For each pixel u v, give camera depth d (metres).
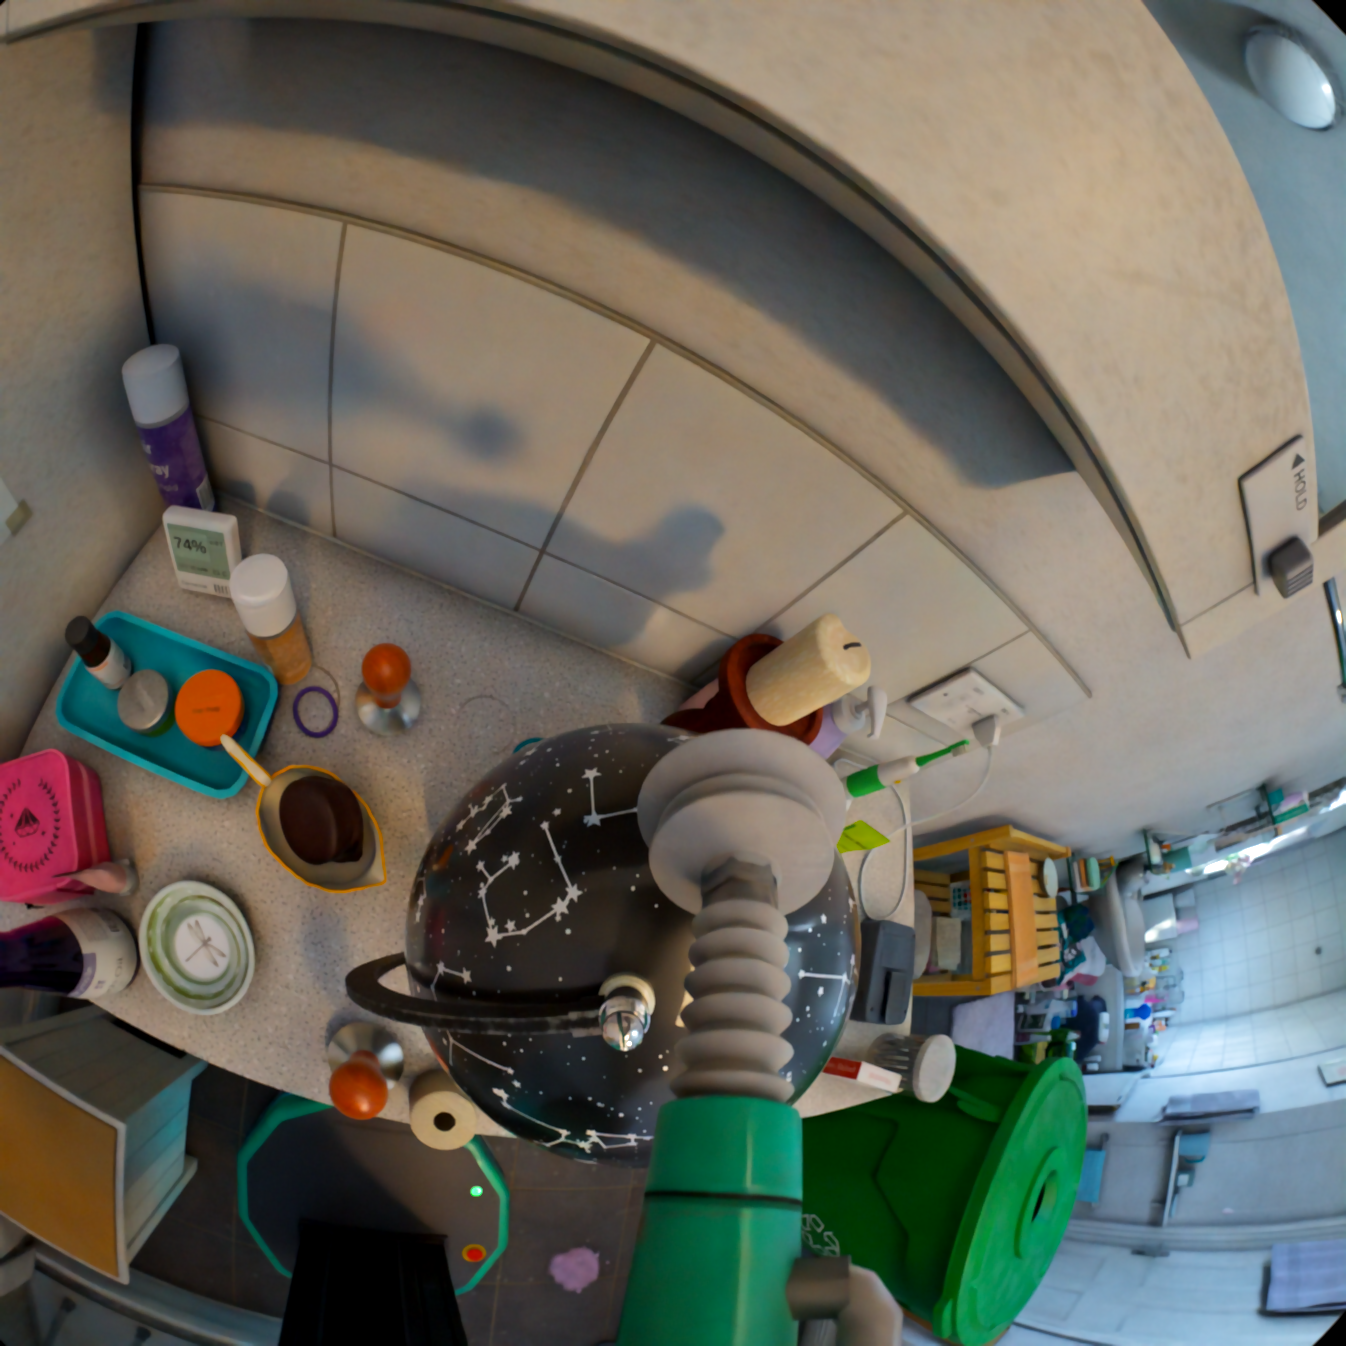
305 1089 0.205
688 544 0.362
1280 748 0.454
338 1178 0.442
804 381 0.245
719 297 0.210
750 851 0.080
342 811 0.265
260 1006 0.218
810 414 0.262
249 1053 0.196
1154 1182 0.556
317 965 0.256
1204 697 0.396
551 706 0.445
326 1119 0.497
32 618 0.166
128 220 0.101
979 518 0.297
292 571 0.364
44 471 0.140
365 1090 0.179
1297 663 0.286
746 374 0.248
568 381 0.257
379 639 0.386
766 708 0.249
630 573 0.399
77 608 0.217
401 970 0.286
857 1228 0.517
